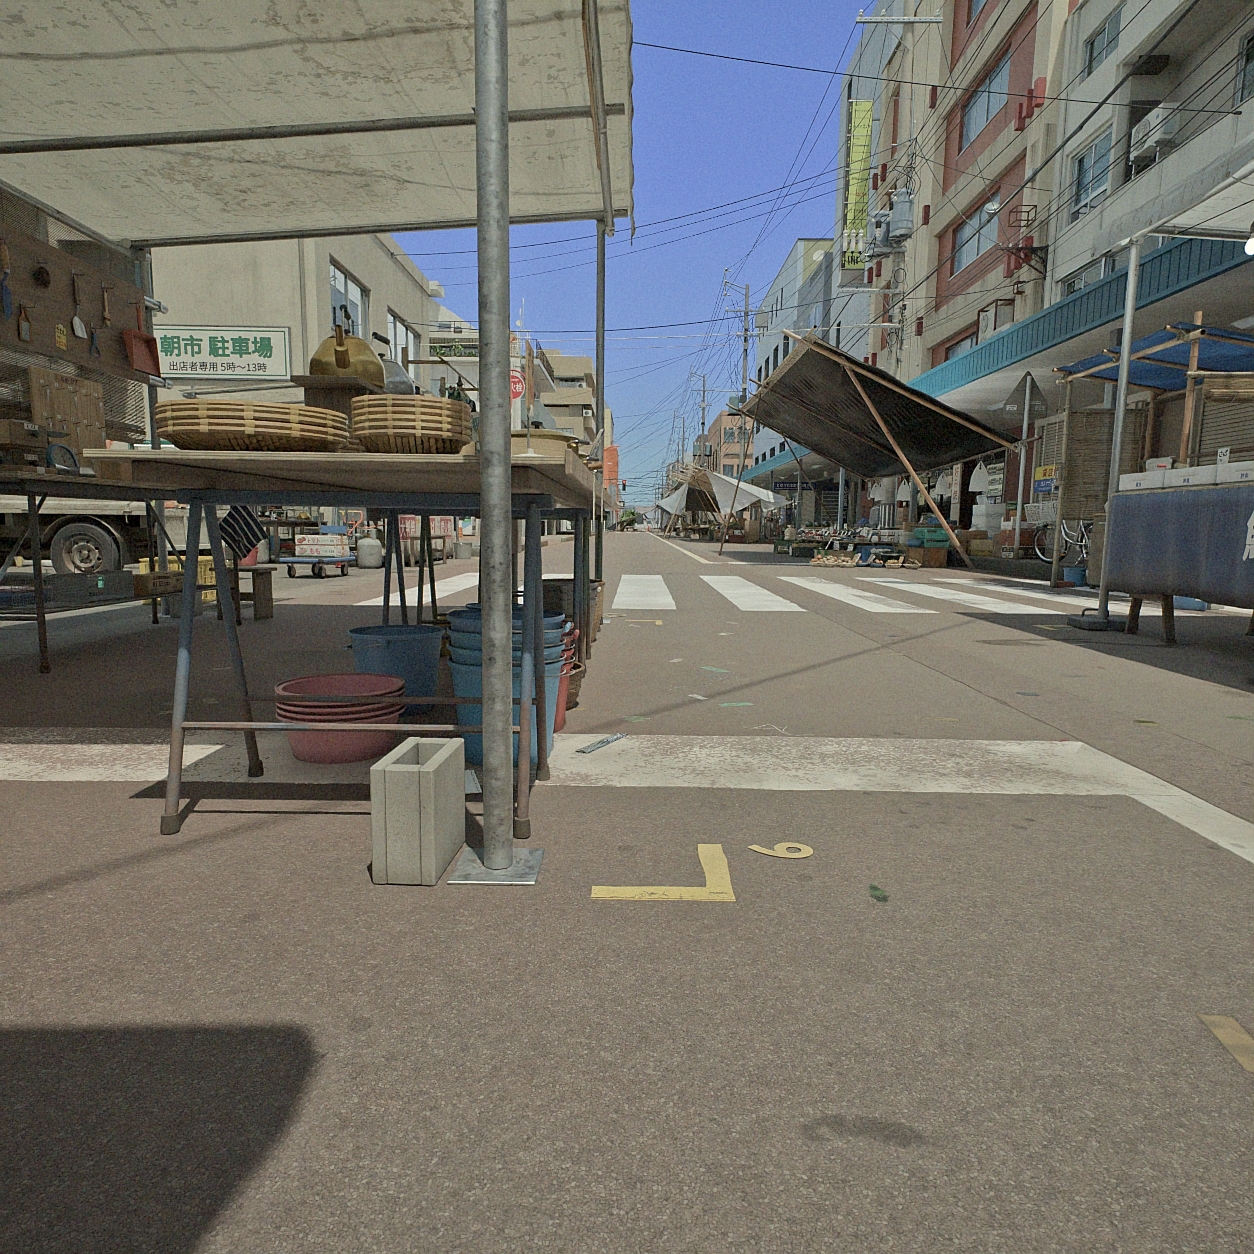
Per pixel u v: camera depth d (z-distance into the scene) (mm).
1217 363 6945
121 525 6836
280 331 14525
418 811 1291
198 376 14632
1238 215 4325
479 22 1200
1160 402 13625
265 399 10867
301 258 14312
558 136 3654
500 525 1288
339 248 15581
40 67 2899
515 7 2745
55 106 3162
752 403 17484
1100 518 8055
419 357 21559
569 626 1989
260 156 3679
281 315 14534
